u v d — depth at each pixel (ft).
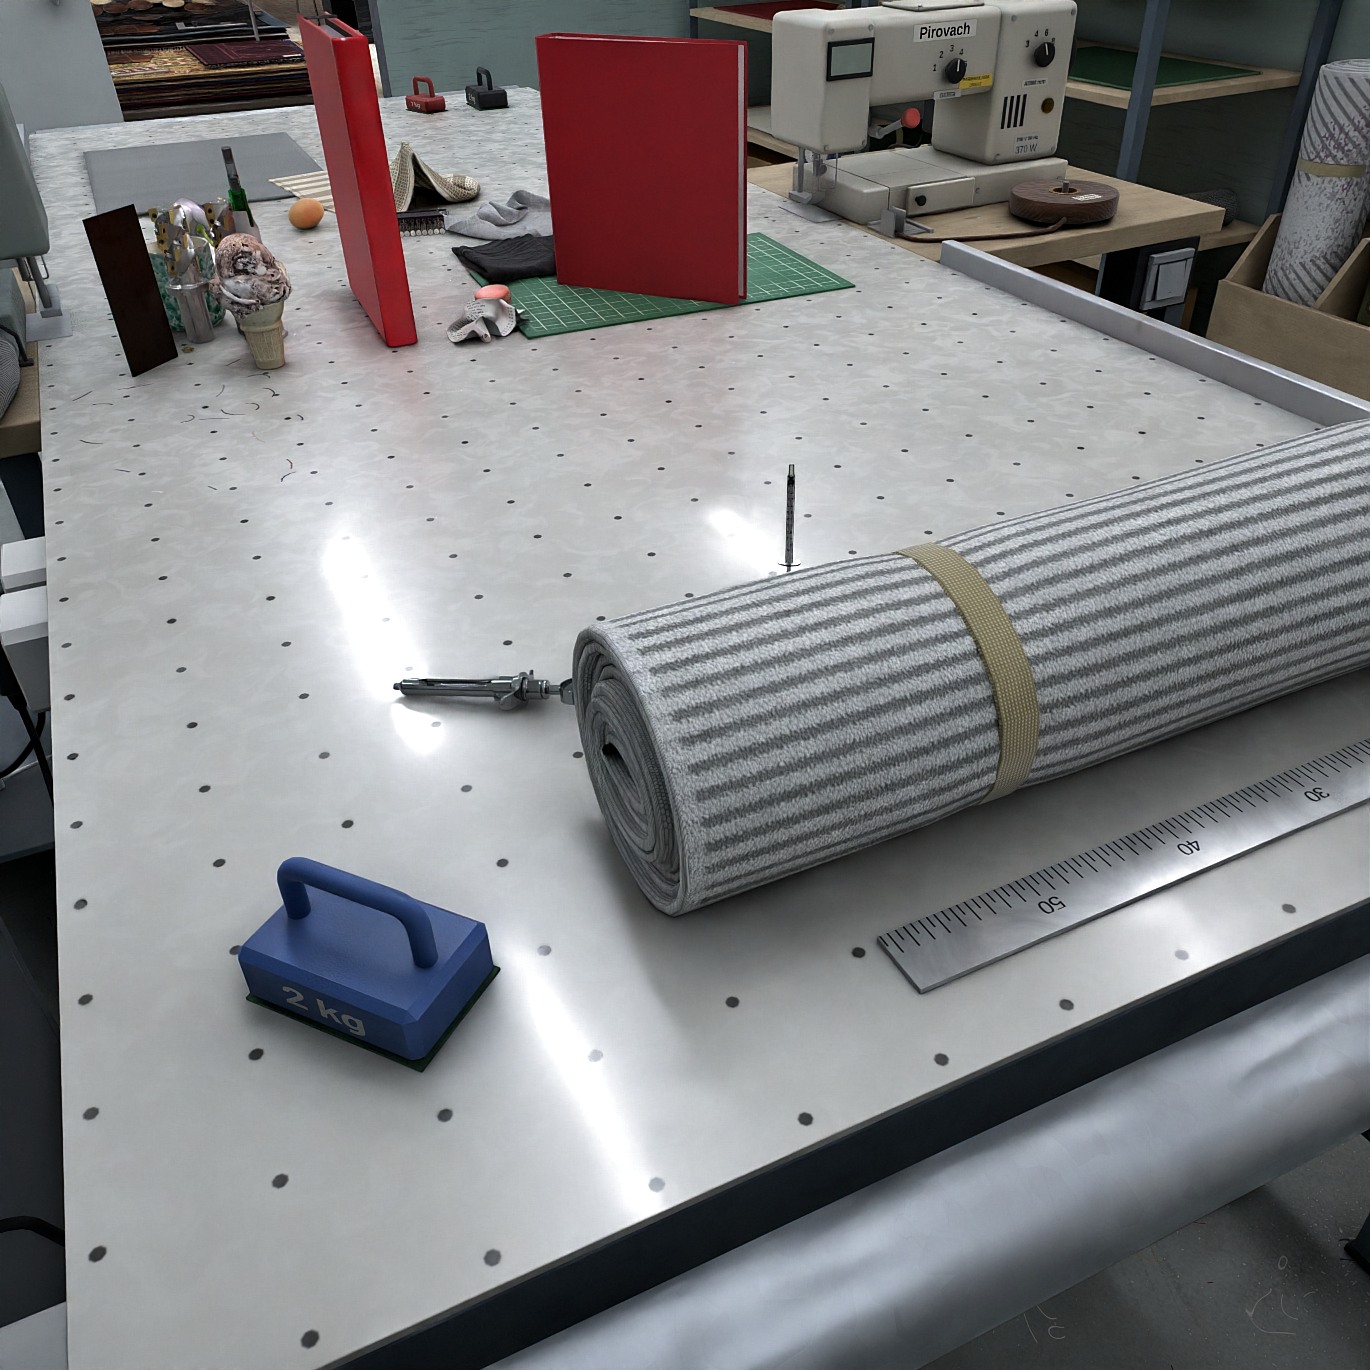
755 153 15.168
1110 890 2.126
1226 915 2.088
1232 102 10.175
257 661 2.840
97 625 2.995
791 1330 1.539
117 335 4.846
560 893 2.176
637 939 2.078
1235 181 10.347
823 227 5.932
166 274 4.702
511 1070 1.862
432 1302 1.568
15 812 5.378
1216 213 5.974
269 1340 1.536
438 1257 1.618
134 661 2.854
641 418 3.999
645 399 4.137
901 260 5.424
